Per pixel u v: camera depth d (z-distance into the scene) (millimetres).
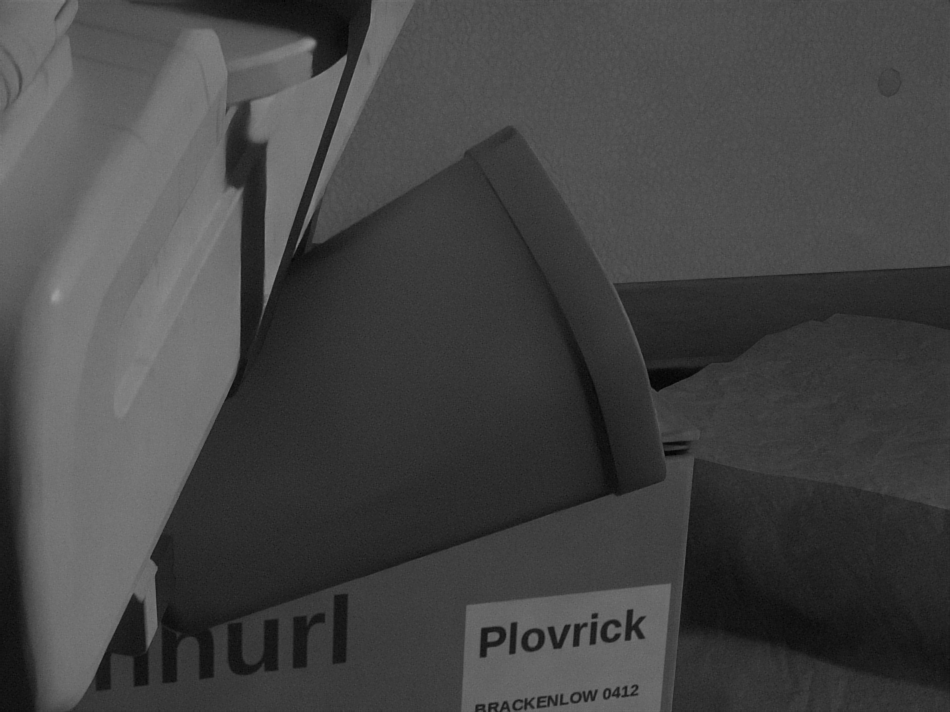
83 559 259
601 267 344
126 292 251
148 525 286
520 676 640
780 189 1154
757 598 798
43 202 237
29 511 239
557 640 640
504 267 349
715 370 865
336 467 347
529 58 1060
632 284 1131
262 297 322
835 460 780
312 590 370
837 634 790
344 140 356
